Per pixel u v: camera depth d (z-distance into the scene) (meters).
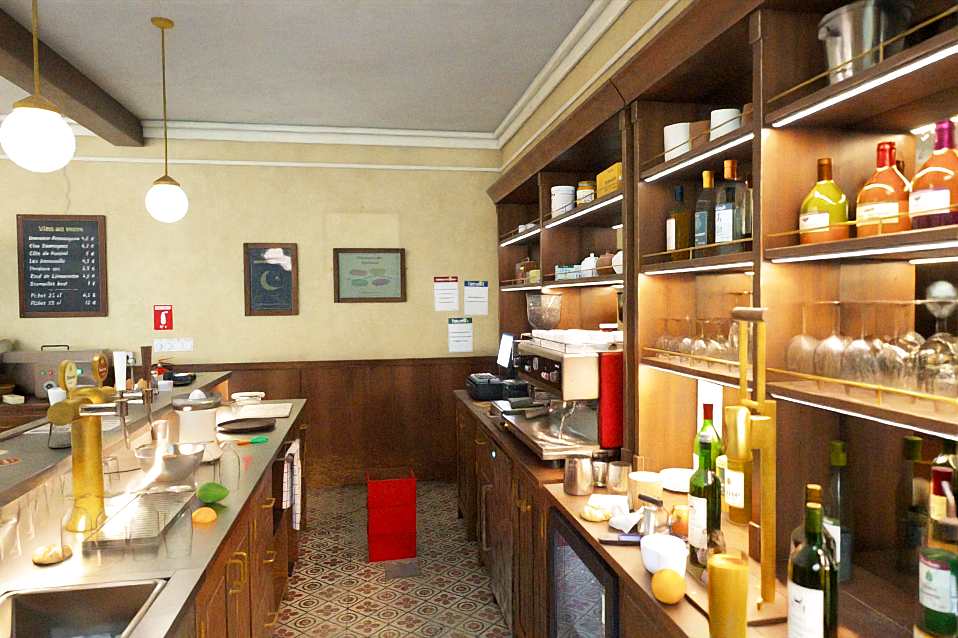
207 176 5.120
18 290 4.878
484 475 3.495
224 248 5.158
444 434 5.525
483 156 5.522
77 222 4.943
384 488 3.770
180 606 1.397
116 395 2.015
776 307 1.534
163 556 1.673
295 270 5.232
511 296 4.559
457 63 3.852
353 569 3.705
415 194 5.424
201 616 1.631
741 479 1.782
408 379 5.456
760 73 1.513
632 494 1.900
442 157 5.458
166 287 5.087
